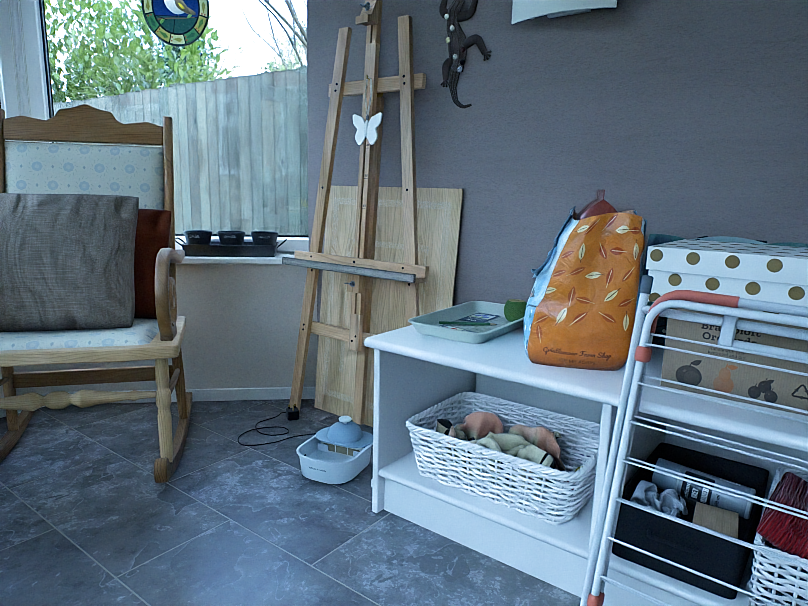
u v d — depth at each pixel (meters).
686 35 1.431
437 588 1.292
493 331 1.449
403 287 2.031
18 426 1.948
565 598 1.271
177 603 1.226
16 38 2.174
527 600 1.261
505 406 1.679
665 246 1.158
